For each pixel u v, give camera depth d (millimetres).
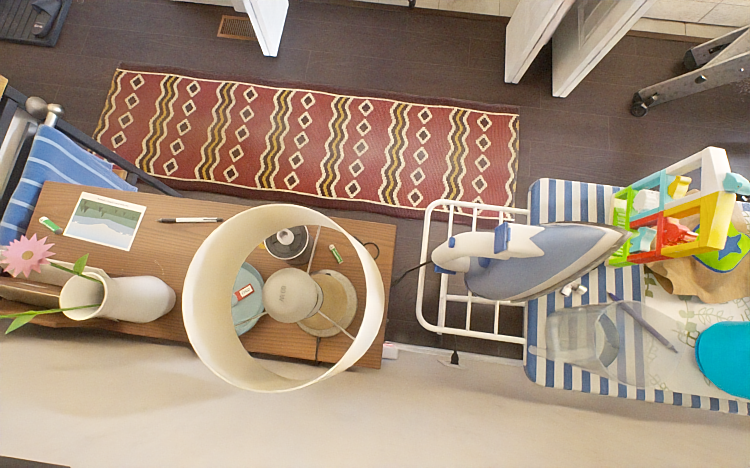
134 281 570
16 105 734
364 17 1785
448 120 1641
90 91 1695
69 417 295
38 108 764
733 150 1608
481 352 1413
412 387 622
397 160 1599
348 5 1798
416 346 1373
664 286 561
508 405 581
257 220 364
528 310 577
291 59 1730
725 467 406
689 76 1401
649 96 1573
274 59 1731
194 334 302
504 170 1580
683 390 543
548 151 1612
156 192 1576
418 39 1753
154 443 269
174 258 696
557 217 608
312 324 538
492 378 871
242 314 666
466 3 1801
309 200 1553
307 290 336
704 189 432
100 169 899
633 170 1588
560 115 1653
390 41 1751
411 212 1538
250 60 1730
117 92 1681
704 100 1667
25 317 441
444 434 386
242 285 678
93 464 227
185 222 713
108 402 343
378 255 691
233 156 1607
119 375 442
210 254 337
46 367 433
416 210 1540
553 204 614
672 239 465
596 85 1689
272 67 1720
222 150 1614
